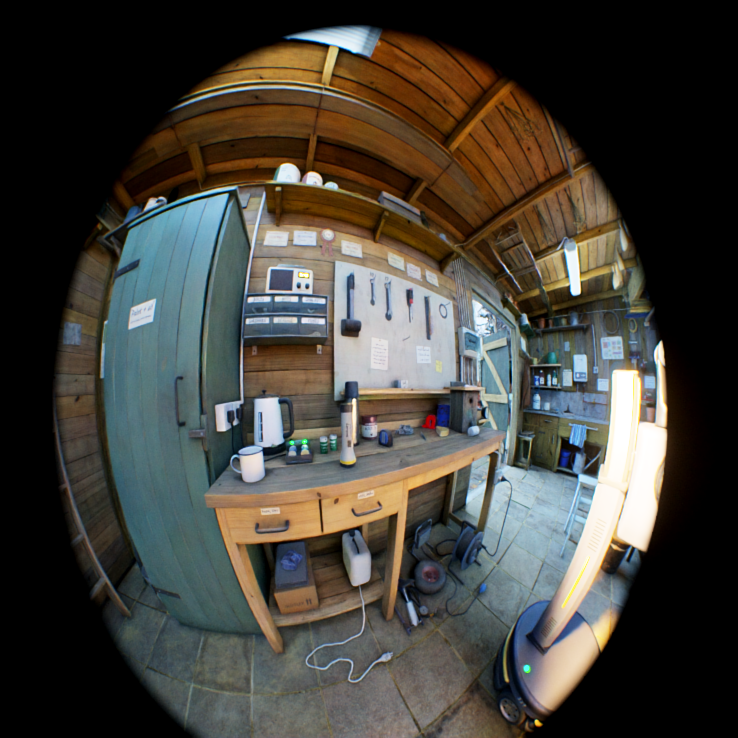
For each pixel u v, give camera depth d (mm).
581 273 697
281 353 853
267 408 678
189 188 396
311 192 644
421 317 1146
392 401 1131
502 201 697
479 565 891
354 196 701
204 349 413
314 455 700
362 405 1053
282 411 881
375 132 430
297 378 898
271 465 580
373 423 920
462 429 969
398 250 1063
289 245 792
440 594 789
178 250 292
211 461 448
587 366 1165
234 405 619
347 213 826
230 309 583
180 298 334
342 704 285
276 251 769
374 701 297
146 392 306
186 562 377
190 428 397
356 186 886
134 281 208
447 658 417
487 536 1130
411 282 1122
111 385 205
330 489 474
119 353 218
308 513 469
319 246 859
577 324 1179
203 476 422
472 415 971
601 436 811
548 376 1939
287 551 781
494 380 2648
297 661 449
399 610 746
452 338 1288
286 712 208
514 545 914
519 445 2179
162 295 295
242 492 390
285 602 588
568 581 168
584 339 1151
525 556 766
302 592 621
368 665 463
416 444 819
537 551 737
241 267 628
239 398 770
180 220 261
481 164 501
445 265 1164
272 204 657
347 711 257
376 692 336
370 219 877
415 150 505
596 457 908
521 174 381
